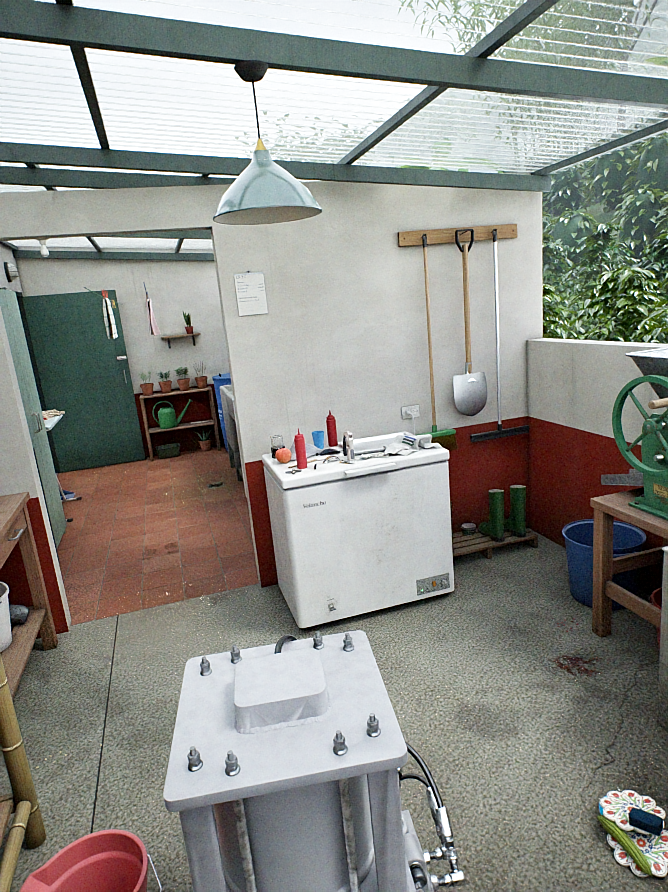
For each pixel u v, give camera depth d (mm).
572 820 1855
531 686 2477
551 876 1690
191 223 3039
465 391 3592
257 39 1653
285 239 3192
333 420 3297
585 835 1802
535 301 3718
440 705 2415
